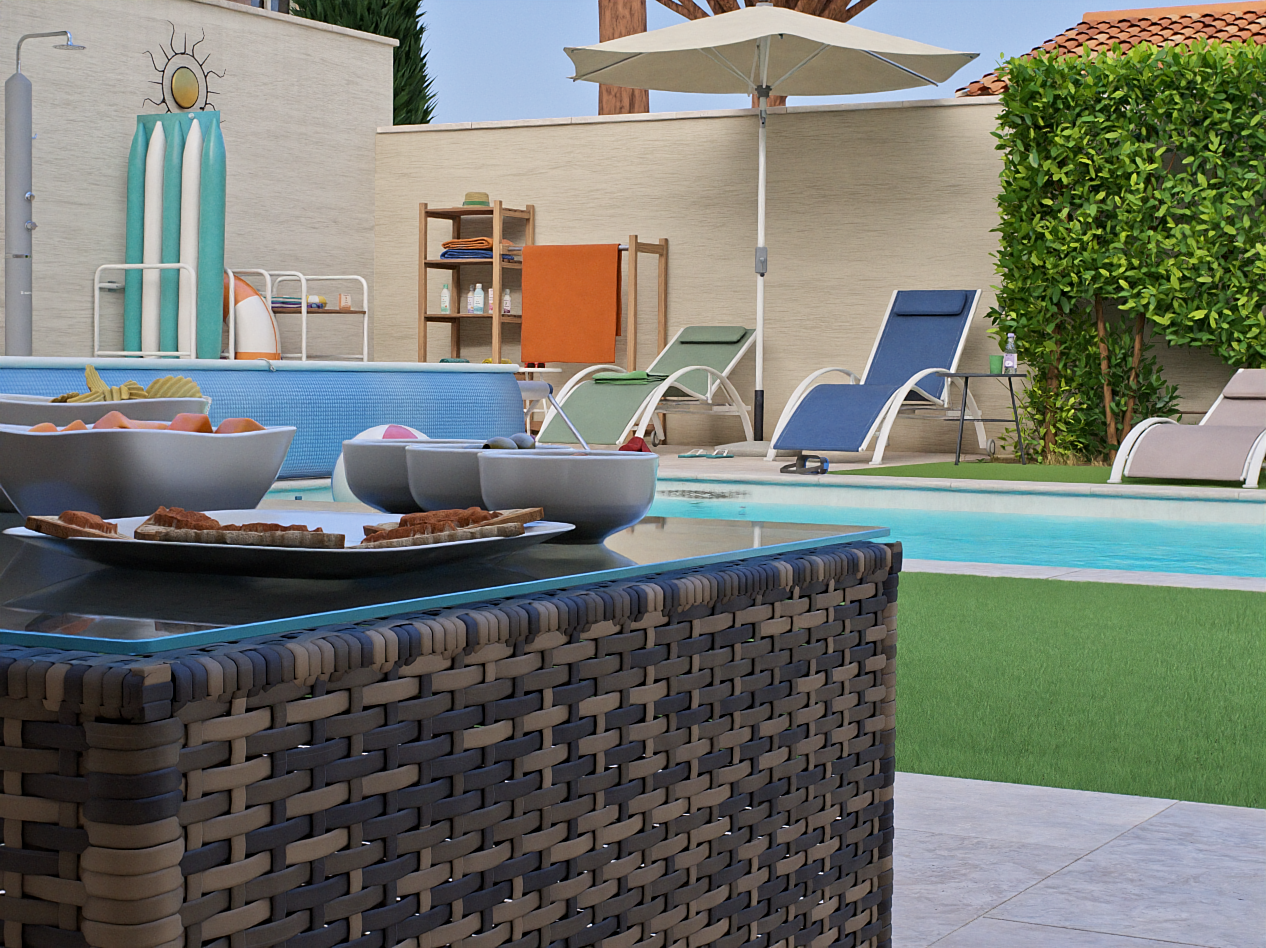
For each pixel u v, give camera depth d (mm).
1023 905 2009
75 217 12670
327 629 870
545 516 1163
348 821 858
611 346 13873
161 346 12794
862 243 13459
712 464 11307
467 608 955
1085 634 4111
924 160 13252
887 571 1335
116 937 757
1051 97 12135
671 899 1100
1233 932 1919
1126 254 12212
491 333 14730
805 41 12834
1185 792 2565
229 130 13804
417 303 15000
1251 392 10669
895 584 1343
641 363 14205
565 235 14437
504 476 1168
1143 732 3008
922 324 12763
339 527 1145
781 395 13749
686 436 14071
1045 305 12205
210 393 8704
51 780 768
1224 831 2344
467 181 14778
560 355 14053
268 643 831
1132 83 12010
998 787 2579
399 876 890
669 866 1098
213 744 787
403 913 893
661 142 14082
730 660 1155
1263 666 3686
